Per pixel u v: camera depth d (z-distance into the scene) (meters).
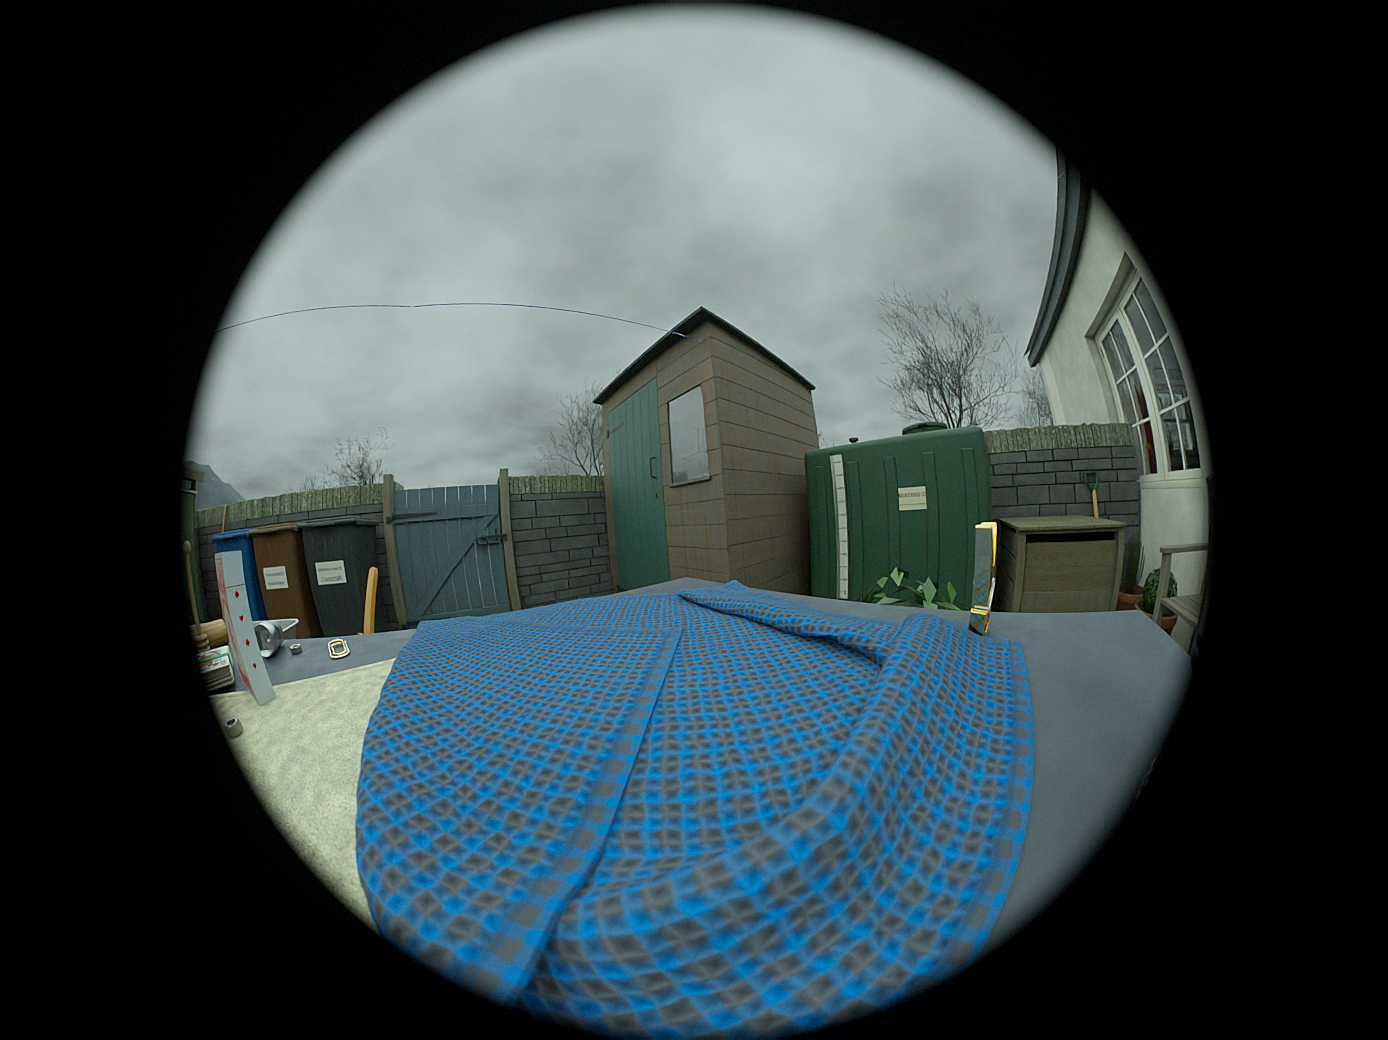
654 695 0.121
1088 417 0.800
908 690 0.079
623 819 0.054
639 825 0.052
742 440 1.608
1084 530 0.507
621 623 0.228
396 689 0.075
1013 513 1.177
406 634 0.174
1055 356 1.067
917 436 1.239
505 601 1.959
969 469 1.028
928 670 0.089
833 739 0.081
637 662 0.156
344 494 1.079
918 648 0.103
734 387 1.585
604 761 0.077
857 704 0.096
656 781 0.071
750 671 0.142
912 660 0.095
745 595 0.276
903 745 0.056
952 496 1.122
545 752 0.077
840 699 0.103
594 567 2.568
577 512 2.472
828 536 1.707
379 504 1.310
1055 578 0.648
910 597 1.320
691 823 0.053
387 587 1.331
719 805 0.060
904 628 0.140
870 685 0.107
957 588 1.110
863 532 1.533
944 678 0.084
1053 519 0.810
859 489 1.524
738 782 0.069
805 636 0.176
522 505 2.142
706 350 1.489
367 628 0.546
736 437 1.574
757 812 0.055
